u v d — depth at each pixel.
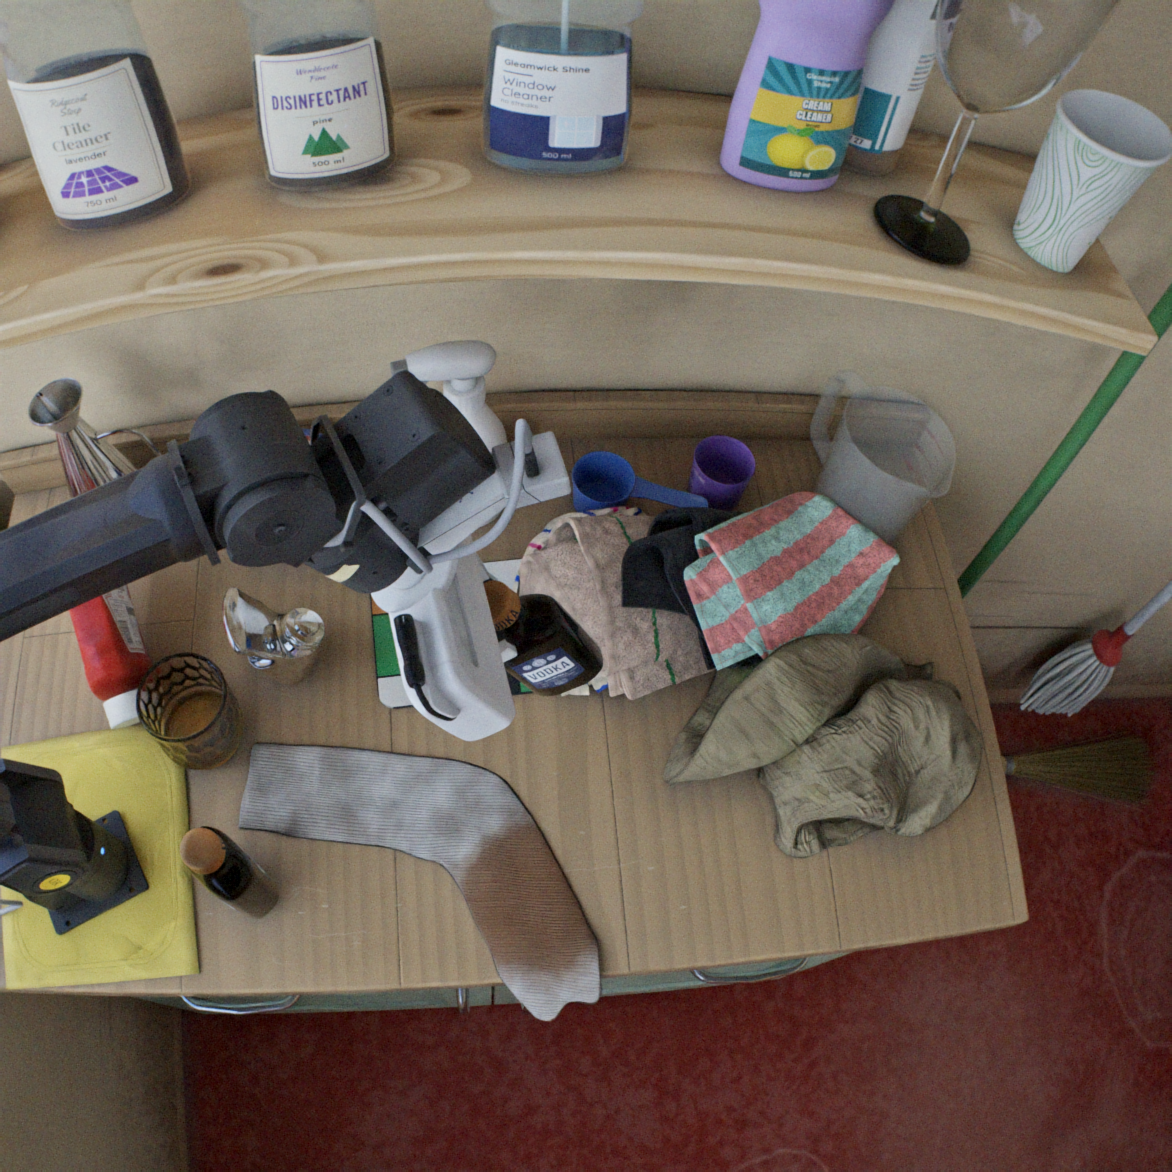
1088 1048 1.582
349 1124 1.546
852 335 0.803
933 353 0.818
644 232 0.468
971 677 0.855
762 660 0.796
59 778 0.672
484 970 0.760
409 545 0.448
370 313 0.764
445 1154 1.533
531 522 0.898
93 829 0.704
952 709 0.749
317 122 0.425
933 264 0.476
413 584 0.558
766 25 0.376
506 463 0.496
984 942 1.661
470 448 0.464
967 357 0.818
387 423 0.448
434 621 0.537
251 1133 1.535
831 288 0.481
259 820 0.793
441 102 0.517
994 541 0.994
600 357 0.841
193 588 0.870
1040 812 1.750
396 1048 1.593
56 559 0.393
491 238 0.463
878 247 0.477
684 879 0.787
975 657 0.862
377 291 0.738
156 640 0.852
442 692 0.532
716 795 0.811
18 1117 0.917
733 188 0.489
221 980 0.752
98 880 0.722
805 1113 1.559
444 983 0.756
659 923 0.774
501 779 0.811
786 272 0.471
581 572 0.793
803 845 0.790
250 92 0.512
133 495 0.405
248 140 0.504
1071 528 1.139
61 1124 1.031
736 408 0.888
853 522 0.825
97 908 0.760
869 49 0.406
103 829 0.741
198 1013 1.602
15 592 0.388
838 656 0.763
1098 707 1.833
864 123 0.460
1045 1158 1.508
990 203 0.511
